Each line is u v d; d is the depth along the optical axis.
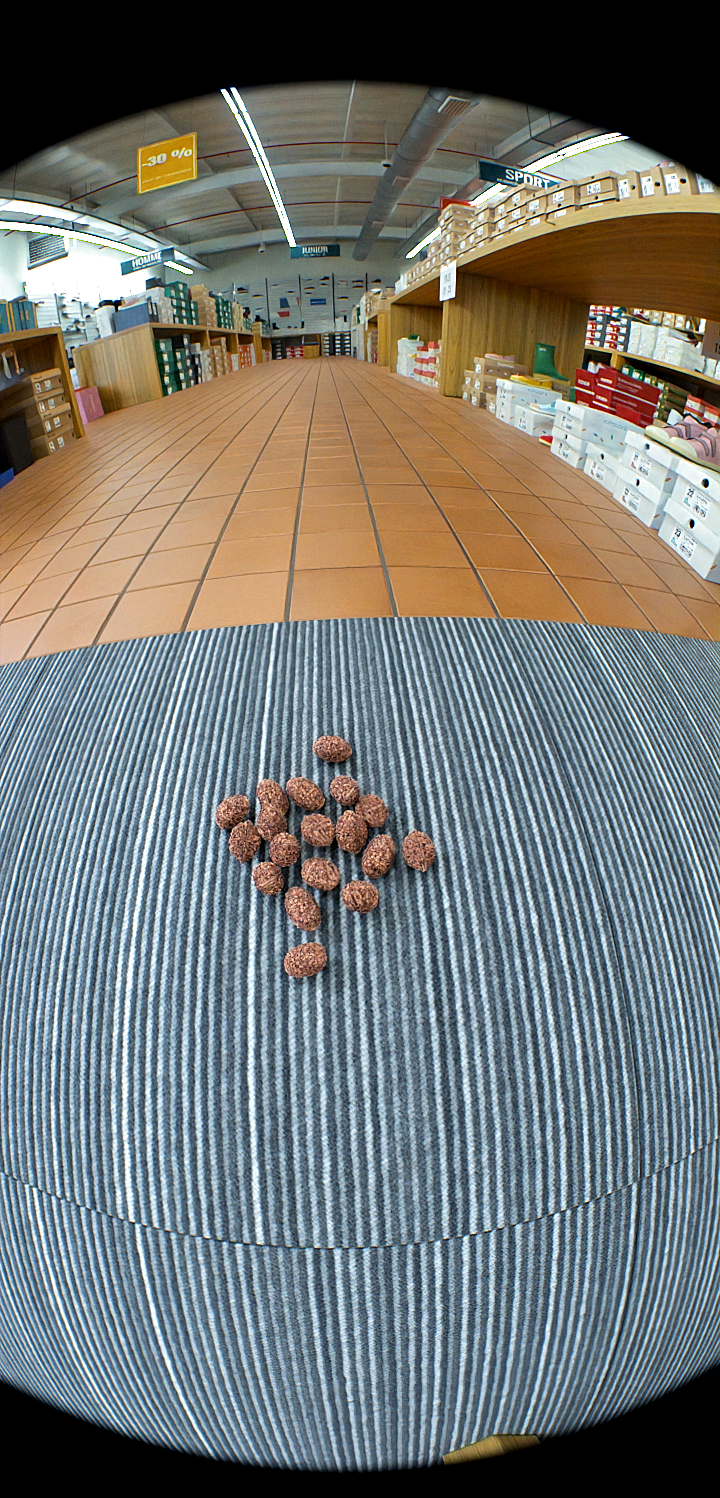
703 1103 0.158
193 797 0.300
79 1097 0.180
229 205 2.459
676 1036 0.190
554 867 0.265
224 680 0.367
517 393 1.040
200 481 0.716
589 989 0.218
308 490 0.636
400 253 5.093
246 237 4.011
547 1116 0.176
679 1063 0.179
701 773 0.303
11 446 1.182
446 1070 0.199
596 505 0.663
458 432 0.974
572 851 0.270
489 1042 0.206
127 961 0.233
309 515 0.568
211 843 0.280
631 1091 0.176
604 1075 0.185
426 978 0.230
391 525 0.542
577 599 0.444
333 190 2.254
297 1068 0.202
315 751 0.306
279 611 0.423
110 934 0.243
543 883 0.259
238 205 2.382
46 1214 0.123
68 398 1.424
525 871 0.264
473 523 0.554
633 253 0.273
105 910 0.252
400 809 0.292
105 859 0.272
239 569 0.479
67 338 3.544
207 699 0.354
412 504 0.594
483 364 1.184
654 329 1.726
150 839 0.282
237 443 0.913
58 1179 0.143
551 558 0.501
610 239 0.252
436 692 0.353
